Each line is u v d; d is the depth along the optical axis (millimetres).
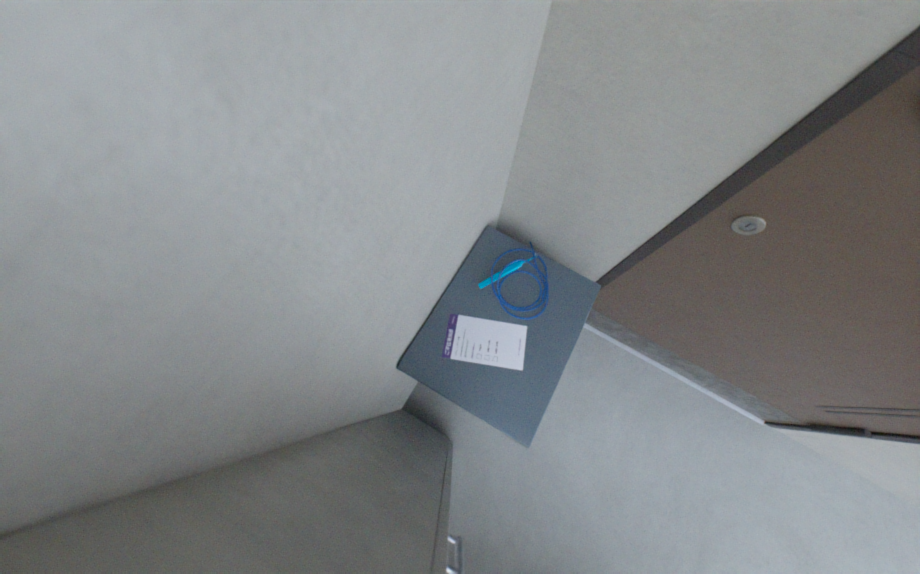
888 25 285
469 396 633
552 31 426
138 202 115
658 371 1200
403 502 376
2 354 103
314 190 192
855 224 443
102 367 133
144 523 168
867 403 768
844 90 331
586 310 716
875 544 1058
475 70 305
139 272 127
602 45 411
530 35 392
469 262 733
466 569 948
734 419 1162
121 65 94
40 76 82
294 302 230
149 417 167
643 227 644
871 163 378
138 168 110
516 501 1018
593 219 700
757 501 1074
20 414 115
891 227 424
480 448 1062
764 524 1052
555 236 829
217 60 115
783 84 354
